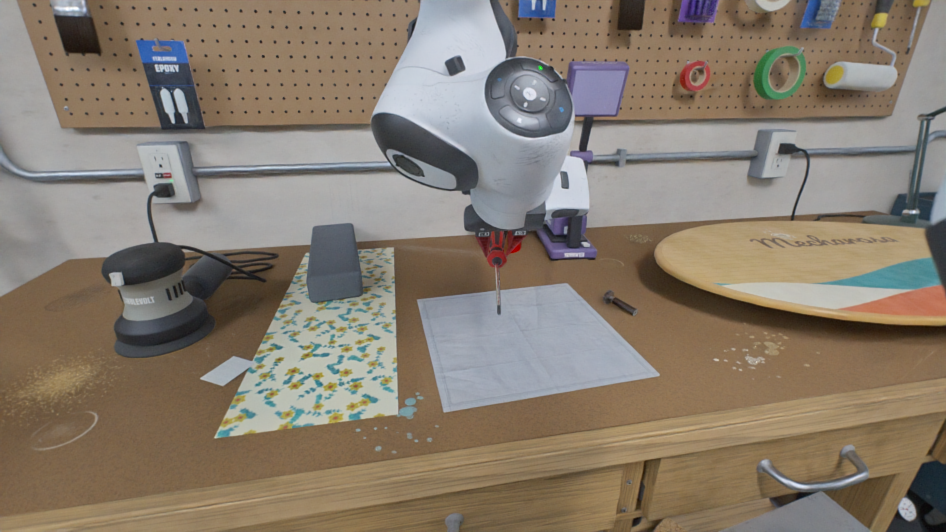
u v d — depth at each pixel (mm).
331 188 960
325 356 582
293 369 555
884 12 974
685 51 969
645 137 1054
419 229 1034
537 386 524
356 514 447
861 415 510
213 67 813
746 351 595
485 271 851
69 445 440
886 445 582
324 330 643
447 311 697
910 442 590
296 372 549
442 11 374
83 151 846
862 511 707
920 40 1096
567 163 468
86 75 781
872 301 603
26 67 781
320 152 928
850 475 527
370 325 657
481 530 493
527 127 314
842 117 1137
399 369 557
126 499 383
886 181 1243
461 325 657
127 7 756
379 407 490
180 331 597
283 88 848
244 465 416
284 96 853
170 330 587
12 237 878
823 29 1010
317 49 834
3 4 743
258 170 897
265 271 850
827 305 592
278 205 953
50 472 409
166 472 409
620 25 875
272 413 481
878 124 1166
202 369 557
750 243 824
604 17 910
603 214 1112
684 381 535
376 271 847
